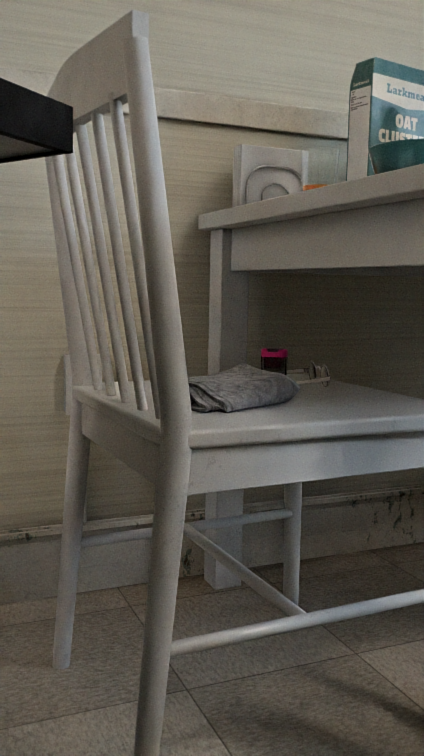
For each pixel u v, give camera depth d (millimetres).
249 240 1293
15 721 999
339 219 1021
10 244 1305
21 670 1131
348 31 1516
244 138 1455
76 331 1079
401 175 828
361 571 1556
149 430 802
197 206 1434
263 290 1514
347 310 1601
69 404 1350
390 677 1132
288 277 1533
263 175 1375
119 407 909
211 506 1446
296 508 1304
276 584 1479
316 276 1560
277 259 1197
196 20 1387
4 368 1328
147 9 1348
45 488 1385
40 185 1312
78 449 1102
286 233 1166
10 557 1359
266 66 1454
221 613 1343
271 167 1373
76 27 1303
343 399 1006
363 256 970
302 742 965
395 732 991
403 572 1555
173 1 1365
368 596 1430
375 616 1343
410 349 1681
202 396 897
